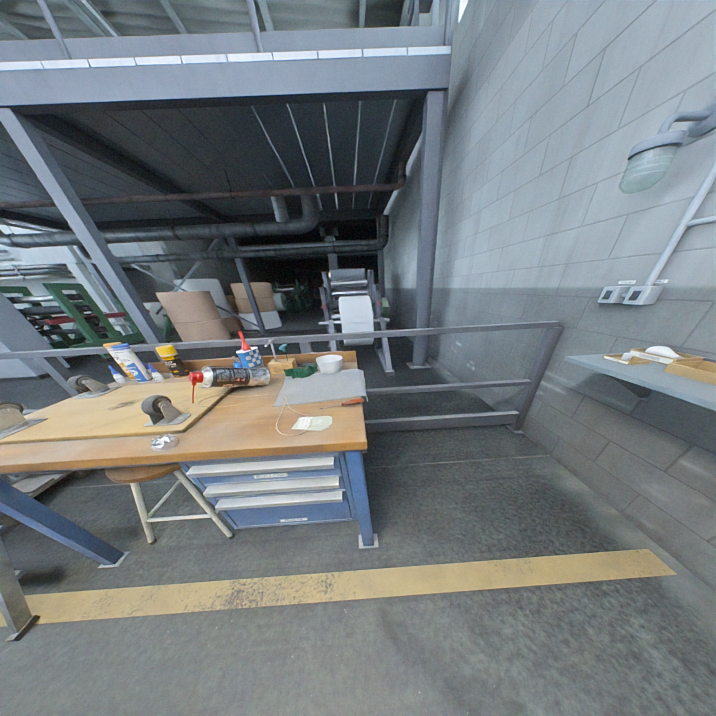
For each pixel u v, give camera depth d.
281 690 0.627
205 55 1.550
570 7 1.003
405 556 0.921
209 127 2.173
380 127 2.300
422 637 0.708
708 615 0.721
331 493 0.730
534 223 1.319
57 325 4.182
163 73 1.584
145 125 2.104
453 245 2.313
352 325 2.641
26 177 2.852
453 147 2.096
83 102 1.639
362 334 1.178
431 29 1.550
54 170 1.870
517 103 1.339
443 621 0.739
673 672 0.622
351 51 1.570
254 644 0.712
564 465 1.308
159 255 4.789
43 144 1.818
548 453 1.413
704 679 0.609
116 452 0.577
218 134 2.274
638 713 0.567
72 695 0.637
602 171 0.955
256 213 4.587
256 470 0.613
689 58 0.695
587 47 0.957
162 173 2.929
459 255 2.217
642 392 0.878
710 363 0.674
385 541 0.979
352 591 0.823
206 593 0.840
